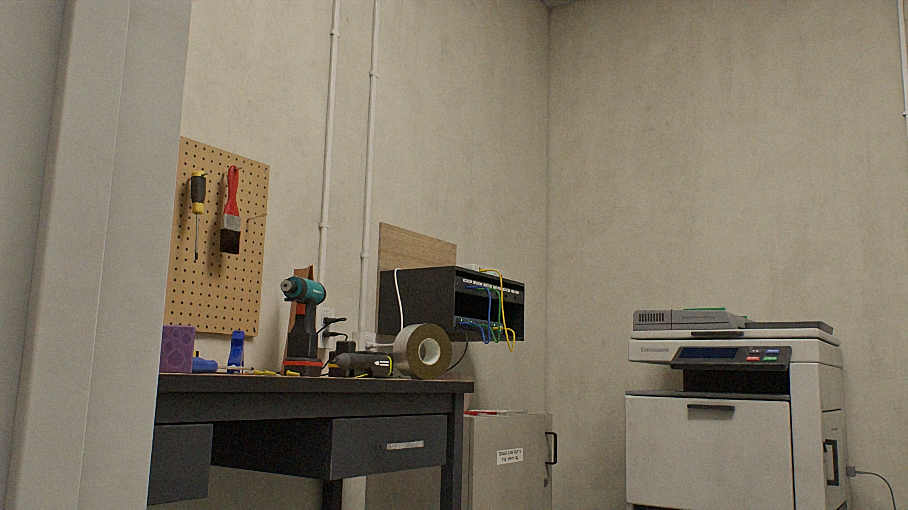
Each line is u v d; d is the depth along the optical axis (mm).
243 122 1963
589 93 3423
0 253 442
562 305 3338
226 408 1305
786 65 2957
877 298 2661
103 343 492
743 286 2921
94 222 478
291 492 2017
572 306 3310
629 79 3323
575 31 3514
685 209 3095
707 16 3167
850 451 2636
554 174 3461
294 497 2025
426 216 2635
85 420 464
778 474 2171
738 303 2922
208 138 1865
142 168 525
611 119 3342
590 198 3341
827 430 2235
